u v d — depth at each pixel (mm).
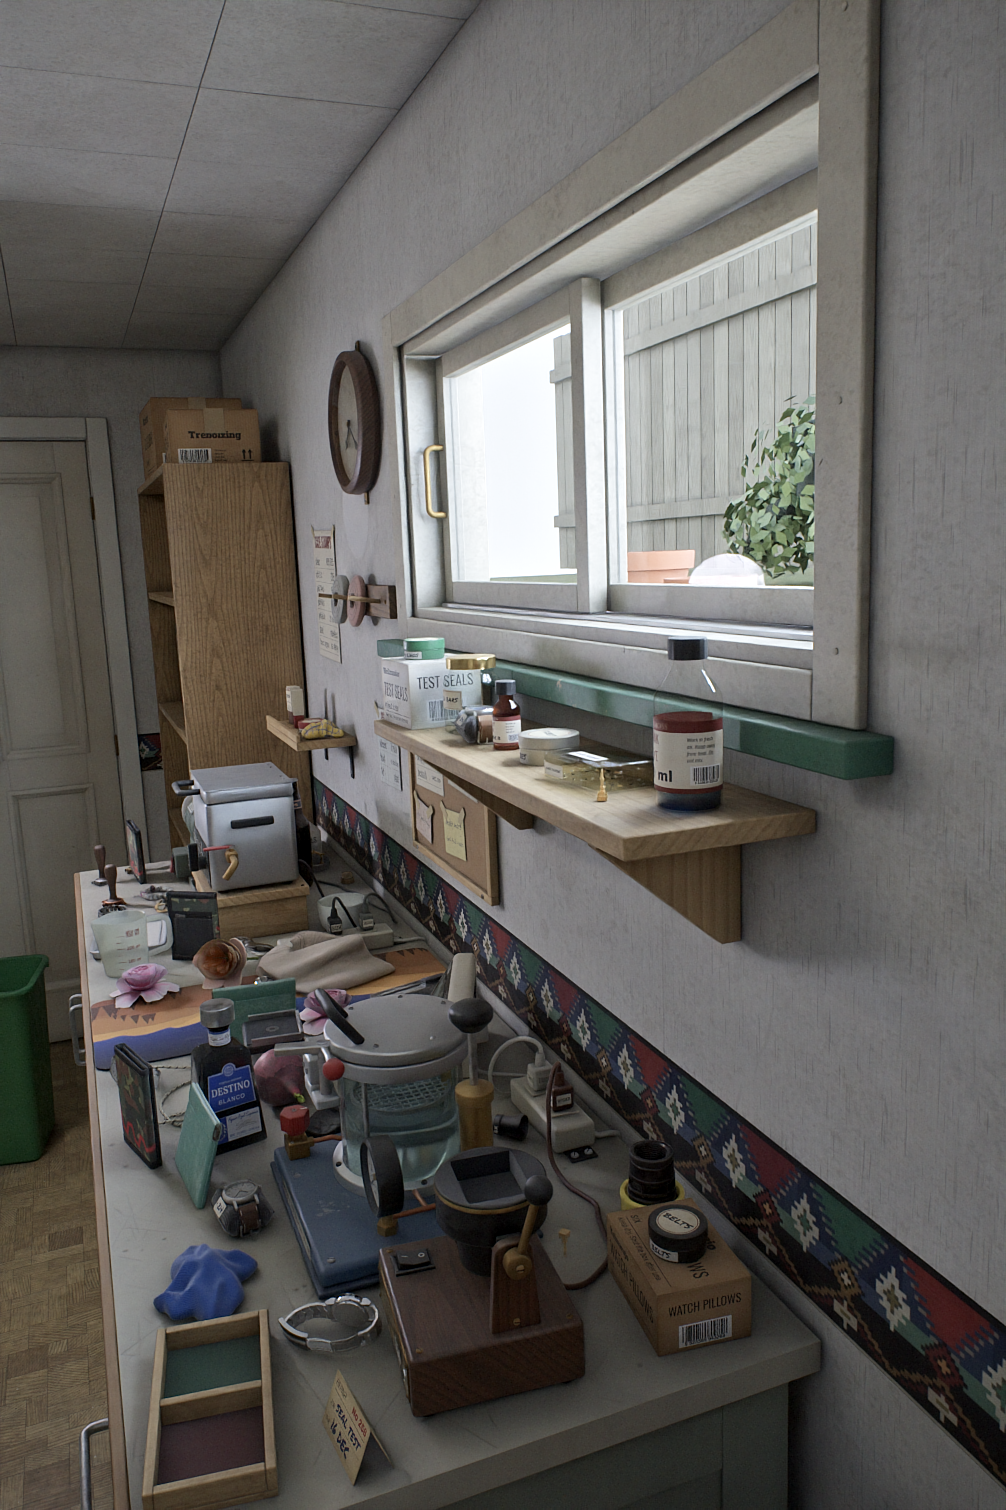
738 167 988
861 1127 916
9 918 3664
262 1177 1290
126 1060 1329
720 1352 982
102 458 3546
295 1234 1166
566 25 1198
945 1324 845
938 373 755
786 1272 1043
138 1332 1037
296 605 2811
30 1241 2672
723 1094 1118
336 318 2214
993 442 718
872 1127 903
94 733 3675
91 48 1482
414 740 1365
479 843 1701
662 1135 1252
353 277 2070
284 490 2757
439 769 1450
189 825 2456
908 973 844
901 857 838
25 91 1606
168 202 2124
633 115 1089
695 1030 1158
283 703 2836
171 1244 1169
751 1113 1072
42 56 1499
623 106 1105
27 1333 2350
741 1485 1004
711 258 1144
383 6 1401
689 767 921
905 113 759
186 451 2758
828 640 874
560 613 1481
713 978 1113
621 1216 1085
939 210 740
